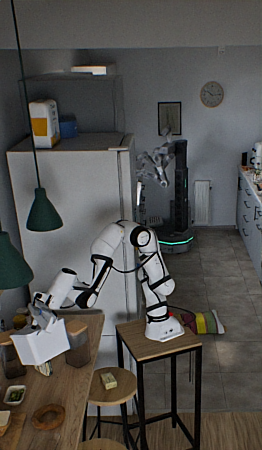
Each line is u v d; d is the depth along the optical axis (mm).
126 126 6213
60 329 2244
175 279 5408
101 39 2377
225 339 4286
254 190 5310
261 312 4707
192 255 6019
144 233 2251
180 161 5611
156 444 3174
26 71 3173
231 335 4344
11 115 2837
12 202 2815
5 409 2129
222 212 6741
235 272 5546
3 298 2630
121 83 3405
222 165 6443
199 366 2673
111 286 2907
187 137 6277
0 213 2608
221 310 4757
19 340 2166
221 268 5653
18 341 2174
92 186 2626
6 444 1918
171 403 3224
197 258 5931
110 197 2654
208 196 6535
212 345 4204
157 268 2439
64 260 2827
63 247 2790
